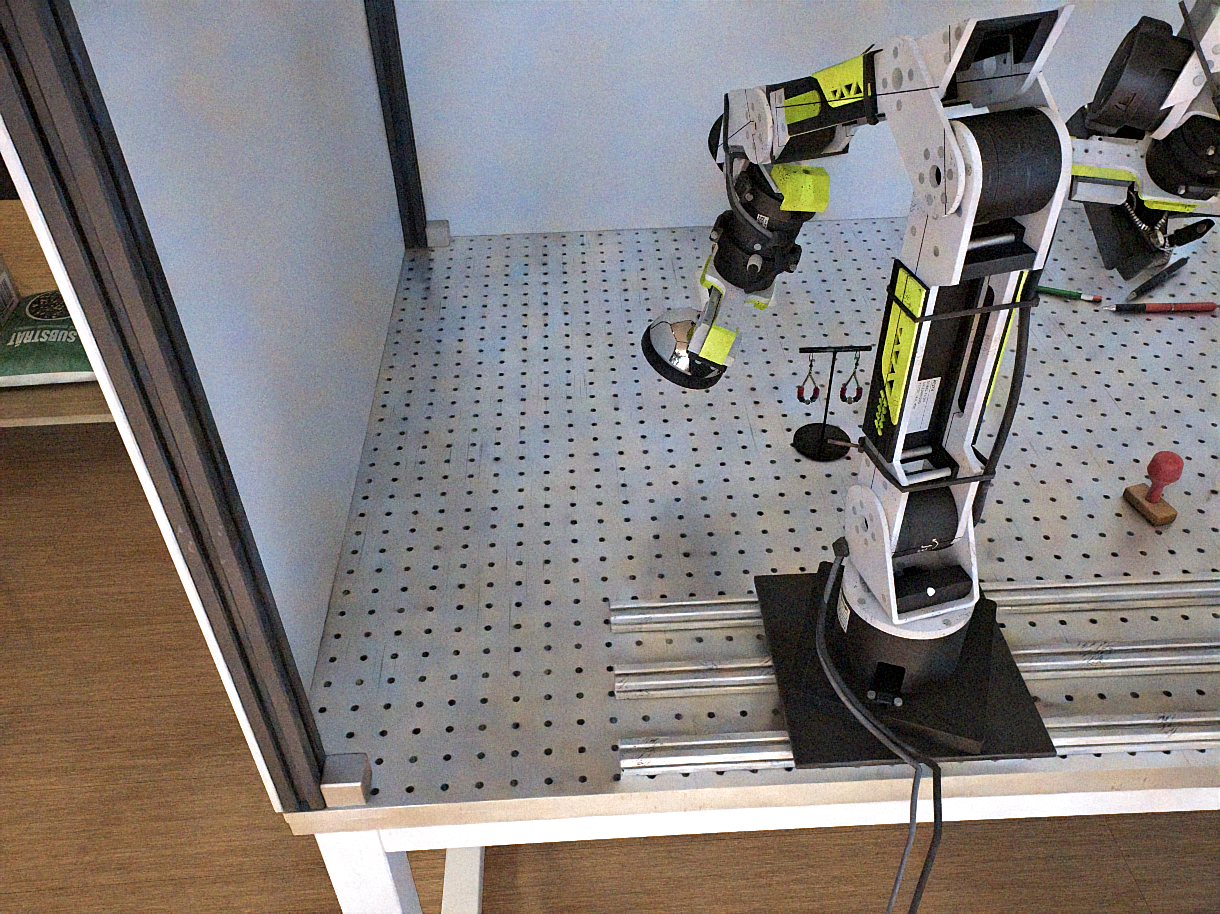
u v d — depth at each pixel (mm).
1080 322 1217
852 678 770
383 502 996
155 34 578
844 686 746
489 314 1260
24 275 3198
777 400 1111
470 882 1409
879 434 679
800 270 1327
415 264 1361
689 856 1670
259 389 728
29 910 1632
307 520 837
